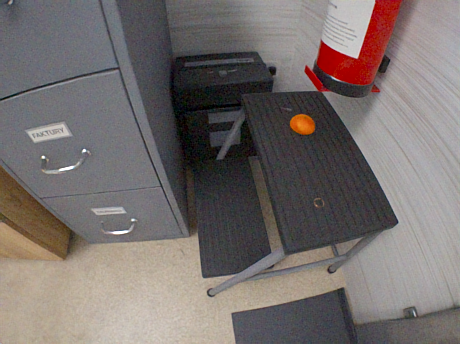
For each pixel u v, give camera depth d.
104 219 0.655
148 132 0.413
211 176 0.718
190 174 1.017
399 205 0.458
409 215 0.424
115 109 0.361
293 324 0.631
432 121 0.341
